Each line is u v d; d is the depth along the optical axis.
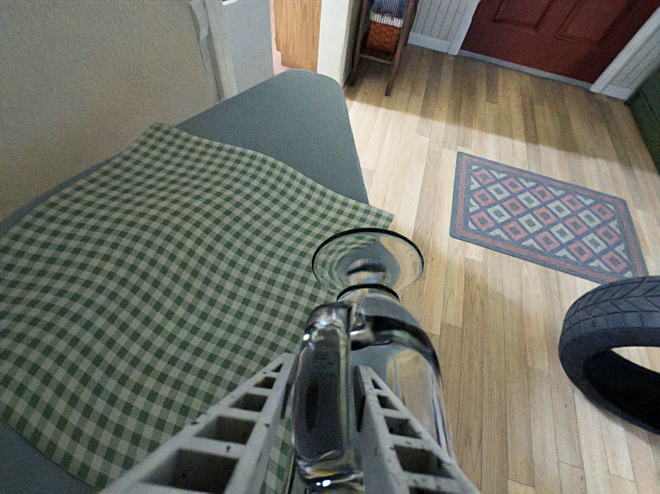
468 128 1.916
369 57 1.862
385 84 2.077
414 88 2.091
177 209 0.310
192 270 0.277
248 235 0.303
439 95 2.080
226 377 0.234
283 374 0.084
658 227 1.636
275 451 0.212
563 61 2.263
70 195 0.304
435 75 2.215
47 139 0.355
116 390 0.221
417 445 0.060
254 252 0.294
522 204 1.606
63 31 0.338
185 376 0.231
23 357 0.225
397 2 1.906
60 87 0.352
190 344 0.243
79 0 0.344
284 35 1.896
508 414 1.057
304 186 0.345
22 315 0.241
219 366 0.237
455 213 1.519
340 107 0.432
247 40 0.918
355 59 1.868
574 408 1.092
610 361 1.168
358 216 0.331
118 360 0.231
